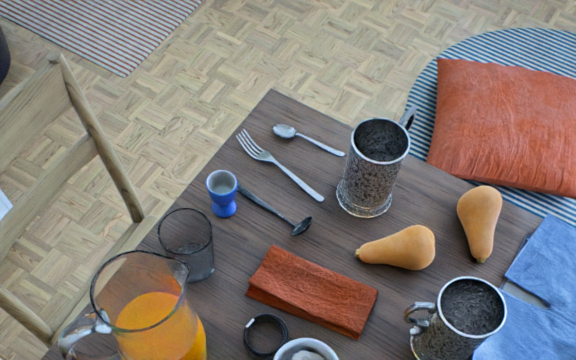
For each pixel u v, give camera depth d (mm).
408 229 739
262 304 752
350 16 2080
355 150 706
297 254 786
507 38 2051
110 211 1697
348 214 816
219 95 1901
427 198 832
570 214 1740
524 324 746
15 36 1983
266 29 2038
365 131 745
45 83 806
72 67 1932
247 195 818
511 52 2022
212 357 719
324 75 1955
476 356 695
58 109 856
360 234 802
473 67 1790
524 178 1680
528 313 752
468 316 708
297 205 819
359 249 770
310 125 882
